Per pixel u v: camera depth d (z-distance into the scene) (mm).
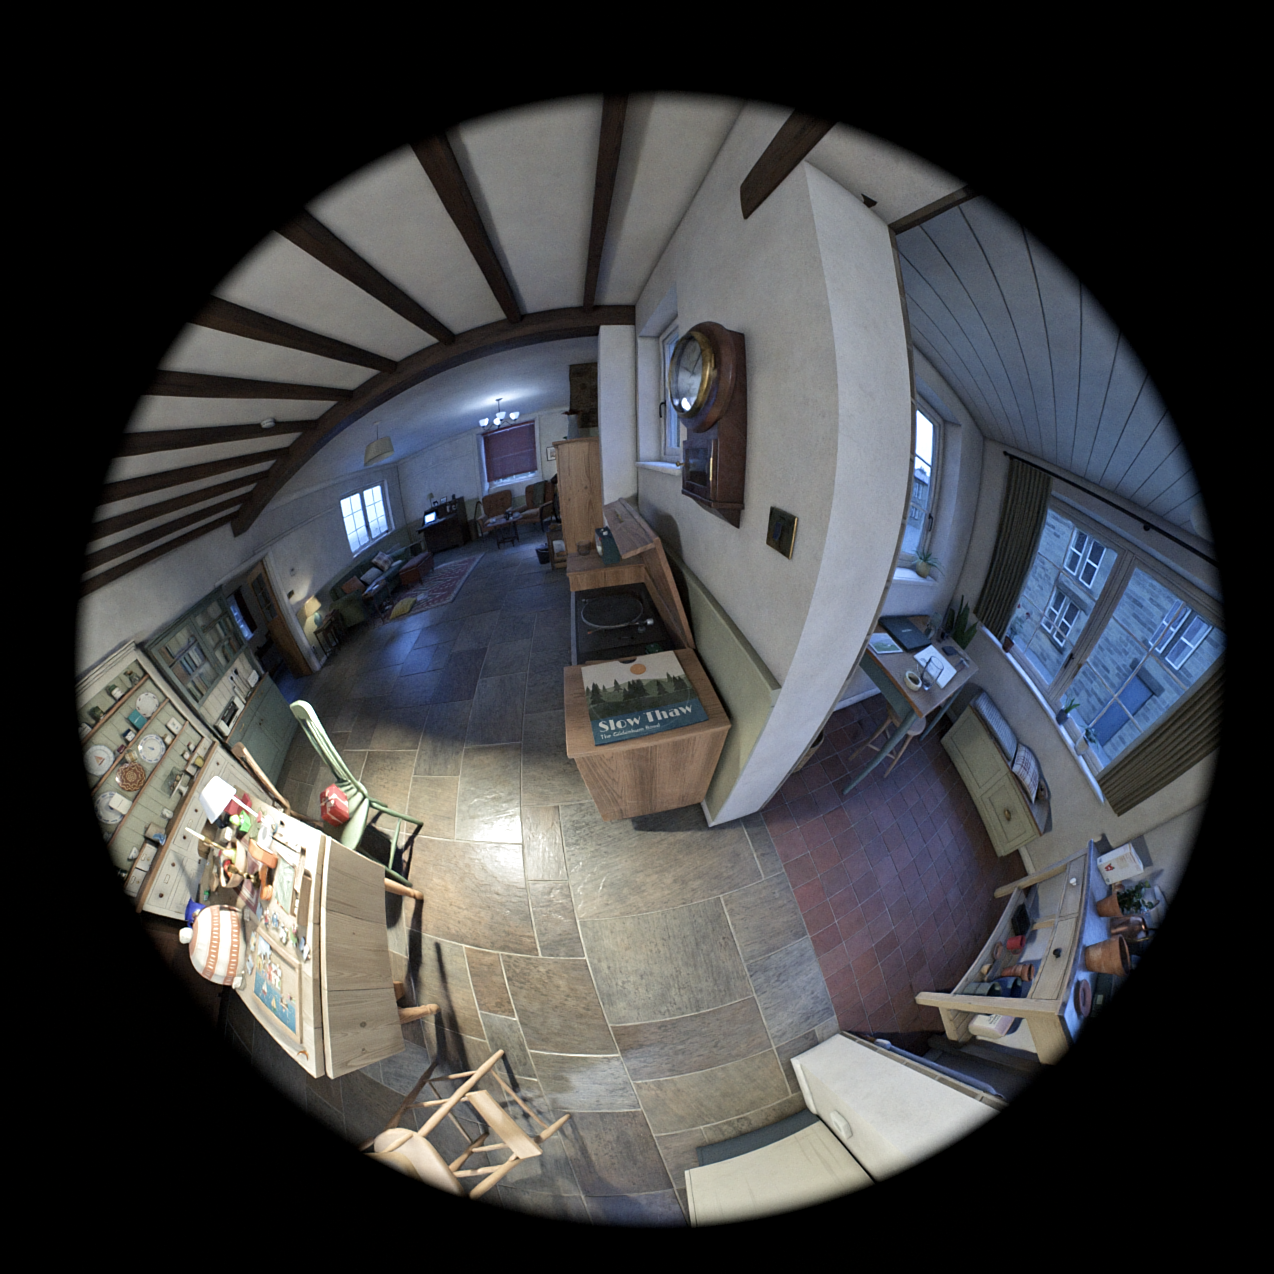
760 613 636
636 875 1025
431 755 1424
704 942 743
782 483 435
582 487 1925
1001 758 654
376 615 2997
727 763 930
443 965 418
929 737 1388
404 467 3579
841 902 757
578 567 1652
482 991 375
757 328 238
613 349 954
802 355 209
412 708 1707
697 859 1080
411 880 758
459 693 1853
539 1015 347
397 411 1162
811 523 399
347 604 2366
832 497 330
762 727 677
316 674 1943
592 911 871
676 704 857
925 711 730
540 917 812
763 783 967
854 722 1608
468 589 3214
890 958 350
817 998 338
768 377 316
